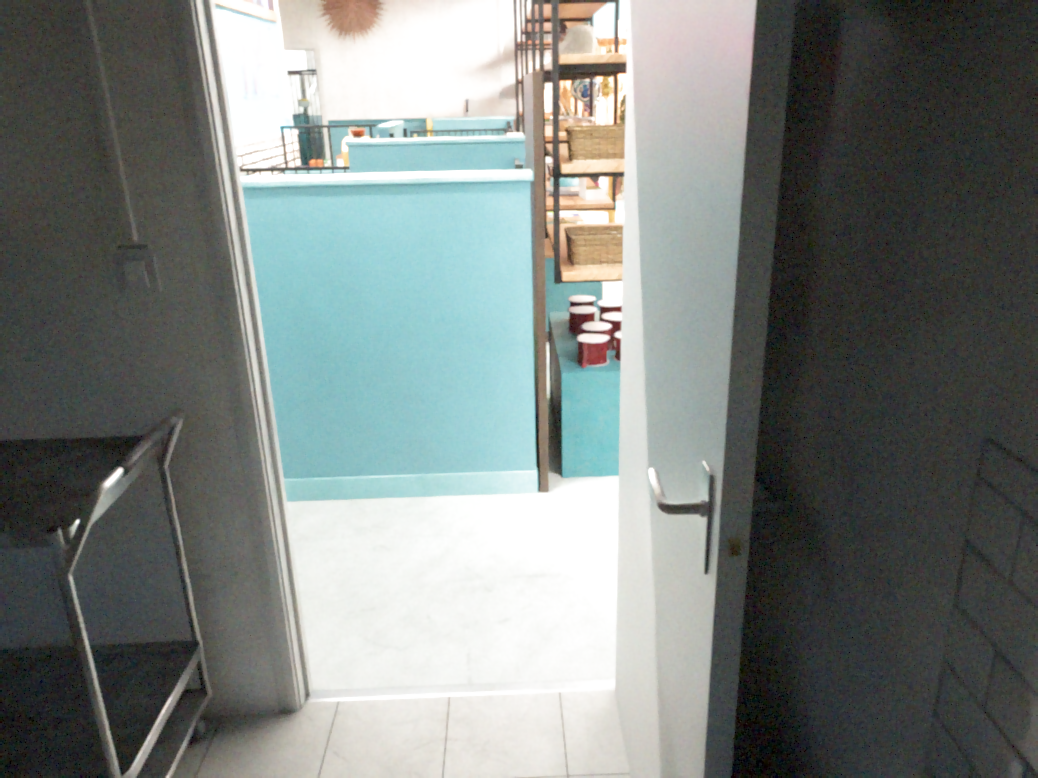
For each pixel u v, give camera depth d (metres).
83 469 1.710
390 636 2.467
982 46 0.832
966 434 0.879
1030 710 0.781
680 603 1.277
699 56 1.047
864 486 1.135
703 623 1.124
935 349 0.936
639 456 1.639
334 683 2.278
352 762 2.011
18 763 1.688
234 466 1.923
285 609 2.077
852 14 1.131
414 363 3.111
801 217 1.342
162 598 2.042
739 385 0.954
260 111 7.089
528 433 3.226
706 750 1.143
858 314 1.136
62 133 1.657
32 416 1.865
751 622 1.703
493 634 2.463
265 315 3.030
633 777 1.890
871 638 1.130
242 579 2.030
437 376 3.132
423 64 10.138
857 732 1.190
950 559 0.920
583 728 2.096
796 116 1.352
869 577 1.129
